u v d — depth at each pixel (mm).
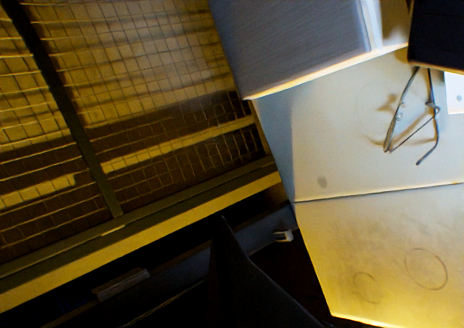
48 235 1520
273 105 718
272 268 2972
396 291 694
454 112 396
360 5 412
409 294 674
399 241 639
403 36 454
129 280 616
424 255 614
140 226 1610
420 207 581
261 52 539
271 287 69
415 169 559
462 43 338
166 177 1812
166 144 1815
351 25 423
